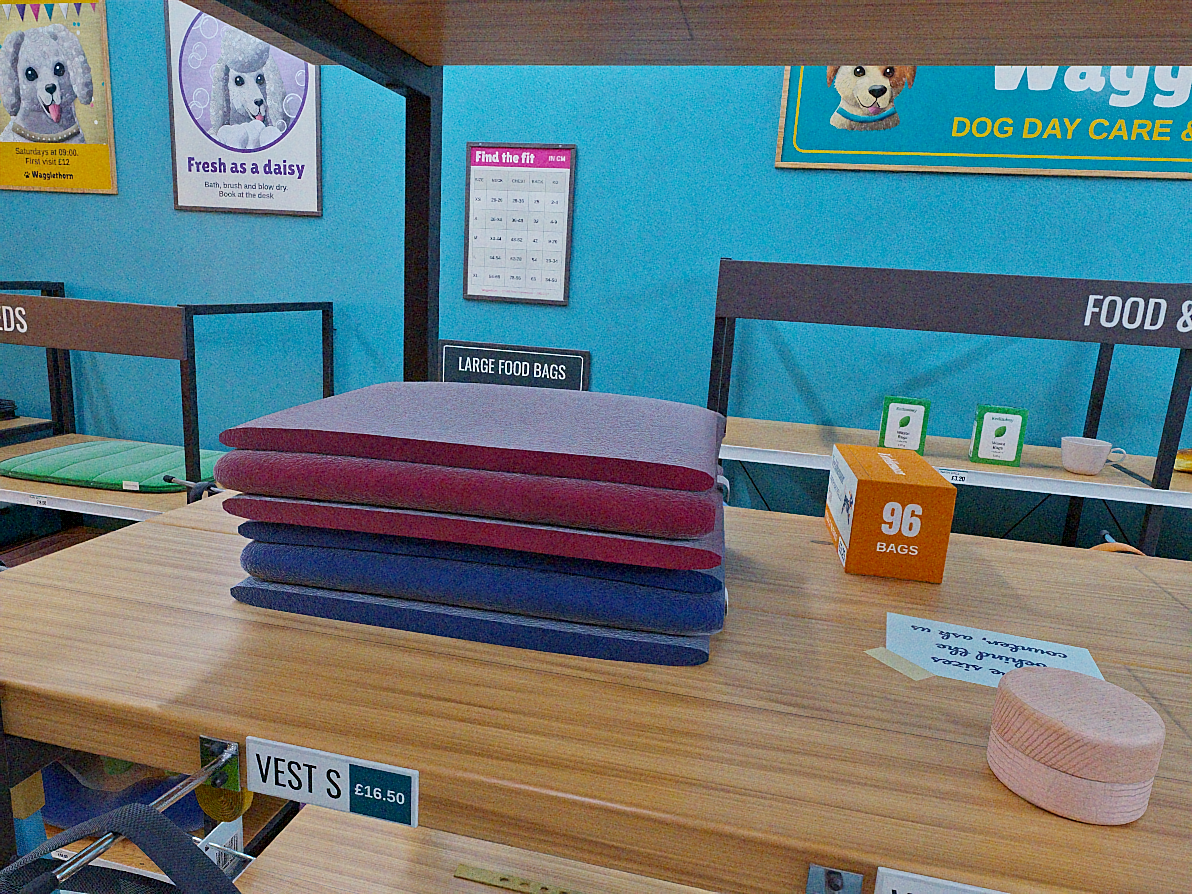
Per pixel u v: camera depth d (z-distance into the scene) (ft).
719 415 1.841
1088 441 5.831
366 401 1.621
